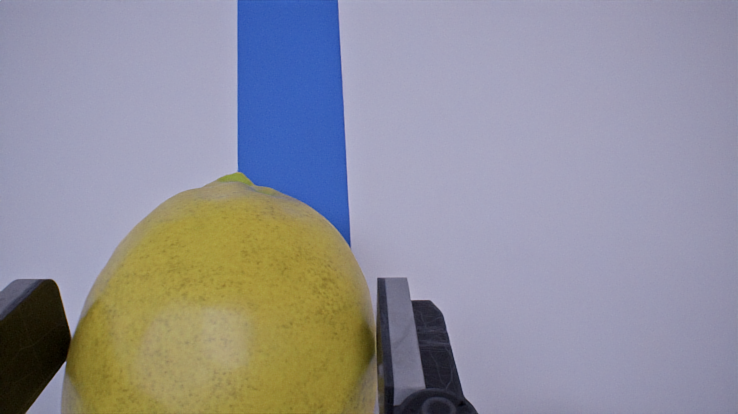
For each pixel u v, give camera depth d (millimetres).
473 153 190
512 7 205
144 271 109
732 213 190
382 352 92
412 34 200
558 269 181
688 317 180
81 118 185
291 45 196
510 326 176
